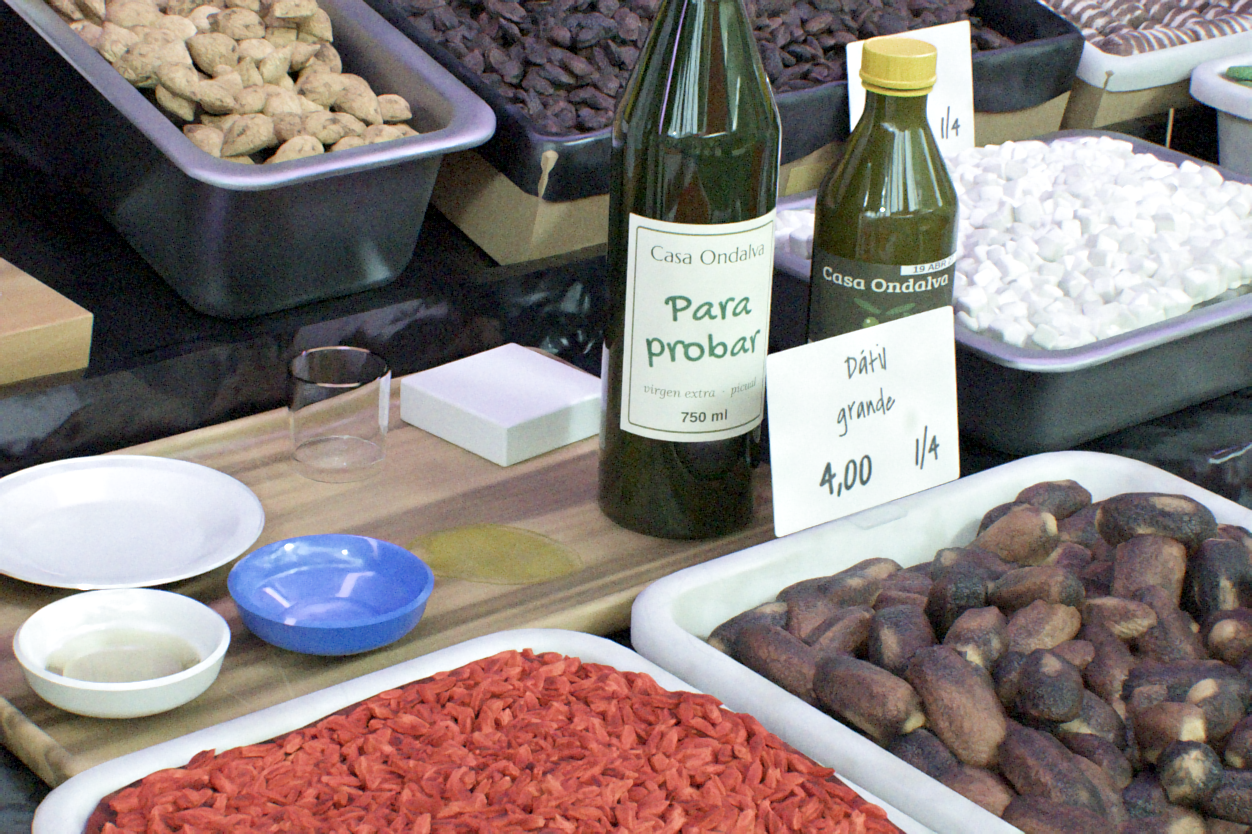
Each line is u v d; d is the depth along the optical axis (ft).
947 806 3.274
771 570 3.875
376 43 4.675
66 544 3.954
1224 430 4.586
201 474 4.110
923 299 4.112
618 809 3.045
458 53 4.944
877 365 3.958
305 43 4.598
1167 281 4.560
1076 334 4.385
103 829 3.180
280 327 4.380
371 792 3.178
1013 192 4.818
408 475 4.244
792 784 3.227
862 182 4.065
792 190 5.030
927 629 3.611
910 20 5.338
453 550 4.011
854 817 3.160
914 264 4.083
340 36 4.749
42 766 3.407
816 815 3.190
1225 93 5.402
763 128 3.857
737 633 3.707
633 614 3.717
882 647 3.600
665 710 3.373
